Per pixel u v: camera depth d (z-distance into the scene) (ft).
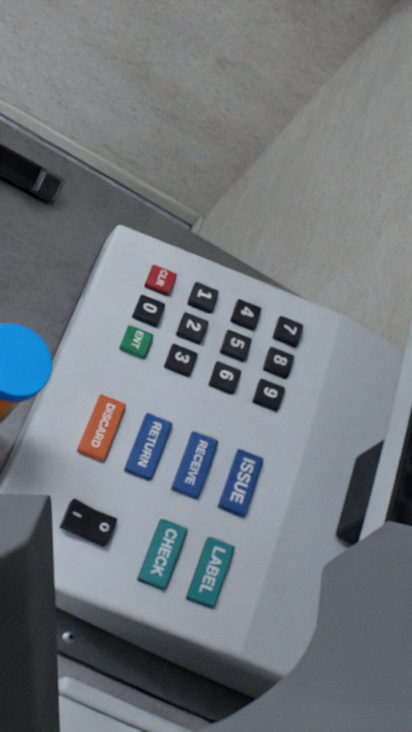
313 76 5.694
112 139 6.535
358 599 0.446
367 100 4.881
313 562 2.159
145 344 2.383
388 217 3.937
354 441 2.346
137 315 2.425
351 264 4.045
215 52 5.829
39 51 6.276
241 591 2.084
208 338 2.429
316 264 4.408
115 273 2.499
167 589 2.071
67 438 2.242
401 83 4.552
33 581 0.541
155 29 5.873
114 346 2.387
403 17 4.981
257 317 2.462
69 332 2.407
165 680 2.112
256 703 0.372
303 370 2.411
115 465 2.220
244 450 2.275
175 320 2.446
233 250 5.693
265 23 5.584
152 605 2.048
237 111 6.045
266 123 6.026
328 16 5.410
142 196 6.719
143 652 2.131
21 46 6.299
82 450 2.217
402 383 2.265
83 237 2.621
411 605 0.439
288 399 2.362
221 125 6.156
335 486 2.271
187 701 2.101
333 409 2.371
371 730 0.348
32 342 2.069
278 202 5.386
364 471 2.238
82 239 2.617
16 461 2.198
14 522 0.554
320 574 2.150
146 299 2.451
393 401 2.437
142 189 6.686
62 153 6.697
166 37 5.882
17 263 2.525
